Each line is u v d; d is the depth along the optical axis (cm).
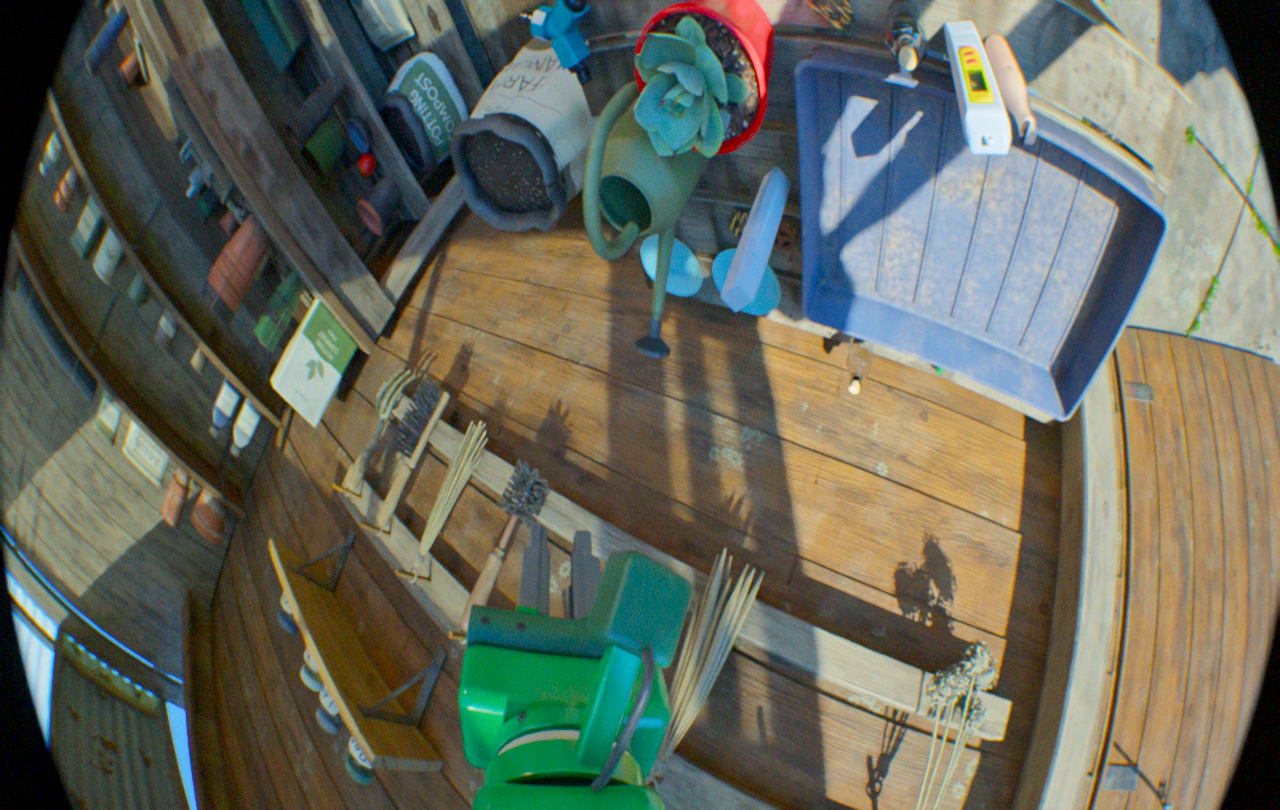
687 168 47.7
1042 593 41.7
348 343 103.8
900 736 43.0
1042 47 19.2
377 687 63.0
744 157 52.0
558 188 80.8
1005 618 43.4
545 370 88.3
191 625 86.6
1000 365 45.1
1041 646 38.9
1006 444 52.9
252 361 111.8
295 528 97.4
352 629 76.1
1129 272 22.1
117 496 56.2
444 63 111.8
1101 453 36.5
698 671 48.8
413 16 100.5
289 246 76.5
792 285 64.3
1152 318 51.0
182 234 72.7
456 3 107.5
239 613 92.0
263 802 60.2
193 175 66.4
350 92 90.4
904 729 43.2
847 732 46.0
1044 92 22.0
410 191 119.7
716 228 64.0
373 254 151.7
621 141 45.0
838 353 70.3
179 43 29.3
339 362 102.3
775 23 36.1
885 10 28.4
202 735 66.5
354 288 98.5
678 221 67.1
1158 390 46.9
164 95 37.4
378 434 89.6
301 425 118.1
